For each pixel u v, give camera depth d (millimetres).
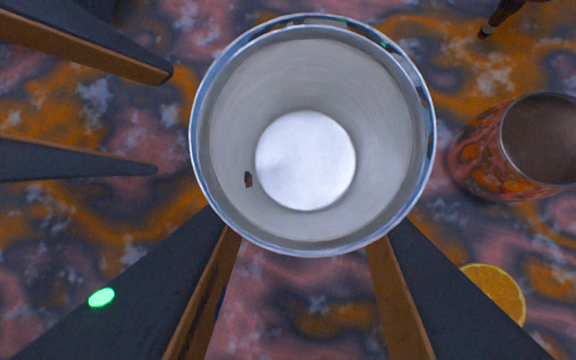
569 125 267
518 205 327
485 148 254
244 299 331
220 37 390
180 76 385
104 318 63
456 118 349
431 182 338
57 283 350
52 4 86
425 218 332
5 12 81
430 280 78
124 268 347
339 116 152
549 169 292
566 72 348
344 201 144
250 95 118
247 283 334
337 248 86
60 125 385
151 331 61
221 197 92
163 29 399
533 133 305
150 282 73
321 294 326
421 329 65
